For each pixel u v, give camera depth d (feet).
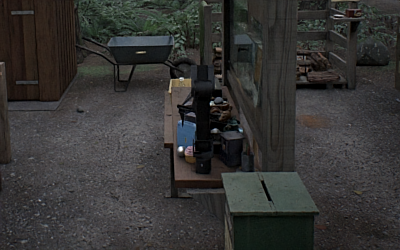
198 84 6.114
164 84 21.594
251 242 4.638
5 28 19.176
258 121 7.122
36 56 19.294
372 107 17.989
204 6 19.847
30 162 14.237
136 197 12.127
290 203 4.682
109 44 20.761
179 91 10.061
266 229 4.613
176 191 12.018
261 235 4.624
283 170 5.933
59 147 15.219
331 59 22.335
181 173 6.521
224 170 6.573
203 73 6.249
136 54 20.351
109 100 19.630
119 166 13.809
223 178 5.206
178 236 10.487
